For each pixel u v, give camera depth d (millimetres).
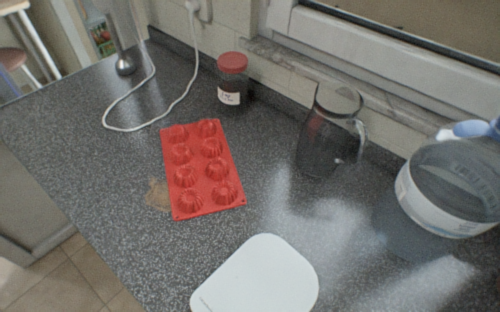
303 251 597
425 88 574
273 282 541
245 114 854
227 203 659
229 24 815
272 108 872
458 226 449
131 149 767
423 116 607
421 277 566
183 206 637
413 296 544
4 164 1102
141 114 852
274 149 770
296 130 814
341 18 632
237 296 526
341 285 556
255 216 646
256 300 522
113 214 647
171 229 626
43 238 1446
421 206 472
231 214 649
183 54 1031
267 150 768
